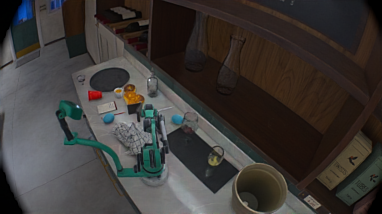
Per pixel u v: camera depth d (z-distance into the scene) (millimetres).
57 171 1548
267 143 509
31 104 2183
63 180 1496
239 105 624
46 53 3538
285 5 495
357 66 363
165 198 790
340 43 400
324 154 363
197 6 464
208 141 1092
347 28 359
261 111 617
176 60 804
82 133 2032
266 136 530
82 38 3346
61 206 1265
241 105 626
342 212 321
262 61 678
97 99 1226
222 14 416
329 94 503
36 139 1755
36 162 1520
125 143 954
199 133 1131
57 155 1699
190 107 1162
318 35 461
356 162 304
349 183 329
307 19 458
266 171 769
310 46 336
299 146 512
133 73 1528
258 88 725
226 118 568
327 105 522
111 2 1281
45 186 1353
